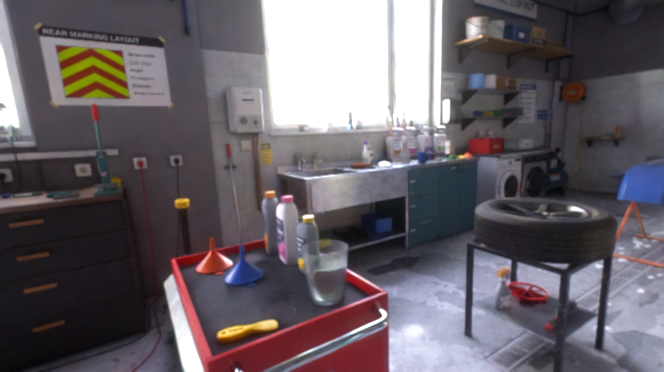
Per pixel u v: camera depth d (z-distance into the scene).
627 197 2.633
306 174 3.212
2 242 1.722
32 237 1.782
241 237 2.901
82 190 2.188
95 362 1.879
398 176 3.183
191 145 2.661
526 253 1.533
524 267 2.864
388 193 3.140
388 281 2.710
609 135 5.502
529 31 4.476
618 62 5.366
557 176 5.389
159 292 2.673
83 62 2.234
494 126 4.957
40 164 2.184
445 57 4.200
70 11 2.168
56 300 1.873
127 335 2.088
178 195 2.601
